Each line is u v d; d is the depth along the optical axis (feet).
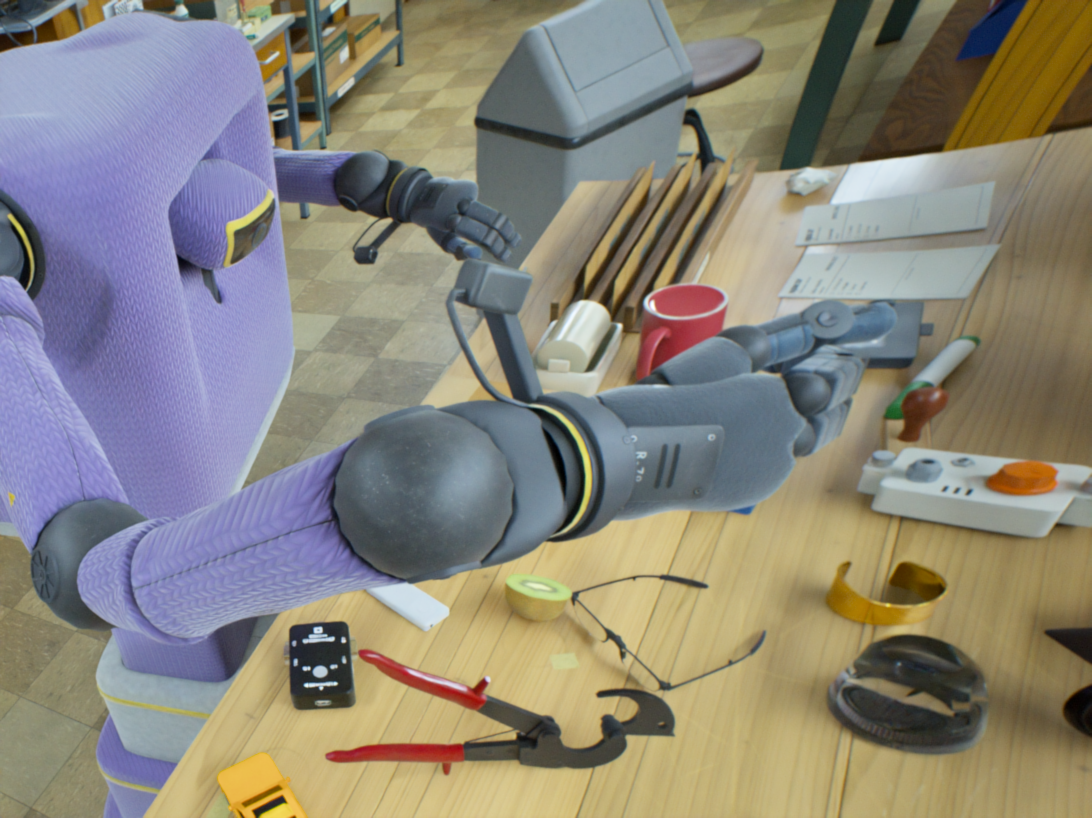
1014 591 2.784
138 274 2.605
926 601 2.803
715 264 4.322
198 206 2.902
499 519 1.204
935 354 3.550
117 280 2.601
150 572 1.715
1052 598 2.753
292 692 2.961
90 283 2.654
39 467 2.093
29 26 9.023
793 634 2.802
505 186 8.690
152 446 2.967
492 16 17.163
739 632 2.845
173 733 4.567
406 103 15.145
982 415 3.286
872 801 2.420
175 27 3.163
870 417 3.386
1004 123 7.999
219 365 3.178
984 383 3.392
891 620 2.749
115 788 4.947
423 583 3.287
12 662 7.735
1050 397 3.287
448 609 3.131
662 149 8.217
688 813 2.475
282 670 3.142
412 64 16.440
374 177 3.844
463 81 15.200
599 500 1.274
